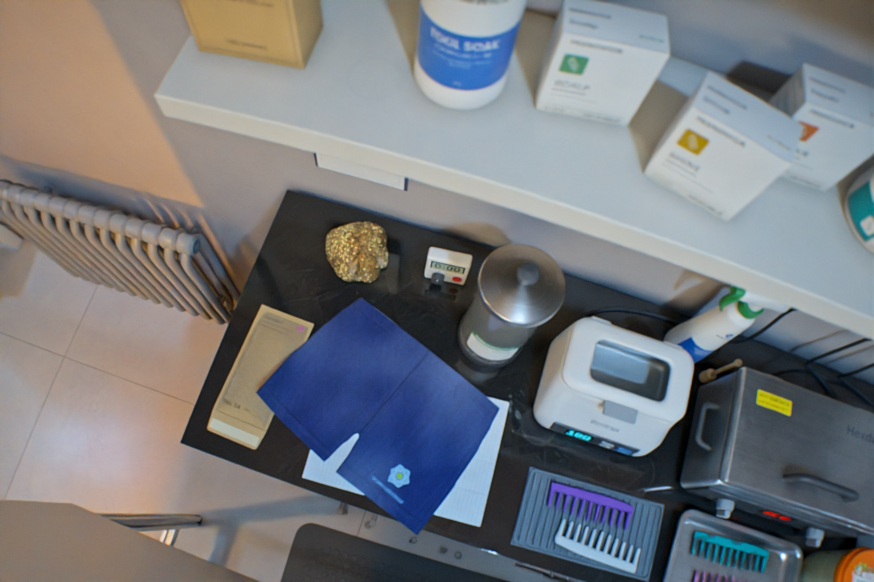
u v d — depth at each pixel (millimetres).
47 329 1919
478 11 377
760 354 934
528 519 871
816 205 461
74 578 602
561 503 876
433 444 901
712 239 453
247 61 504
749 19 434
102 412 1843
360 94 491
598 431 841
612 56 407
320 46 507
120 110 949
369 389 925
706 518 838
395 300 966
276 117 487
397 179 858
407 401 919
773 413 759
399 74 497
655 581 845
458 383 925
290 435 912
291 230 1001
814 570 801
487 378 930
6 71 920
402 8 518
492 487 887
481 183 473
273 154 945
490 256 731
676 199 462
